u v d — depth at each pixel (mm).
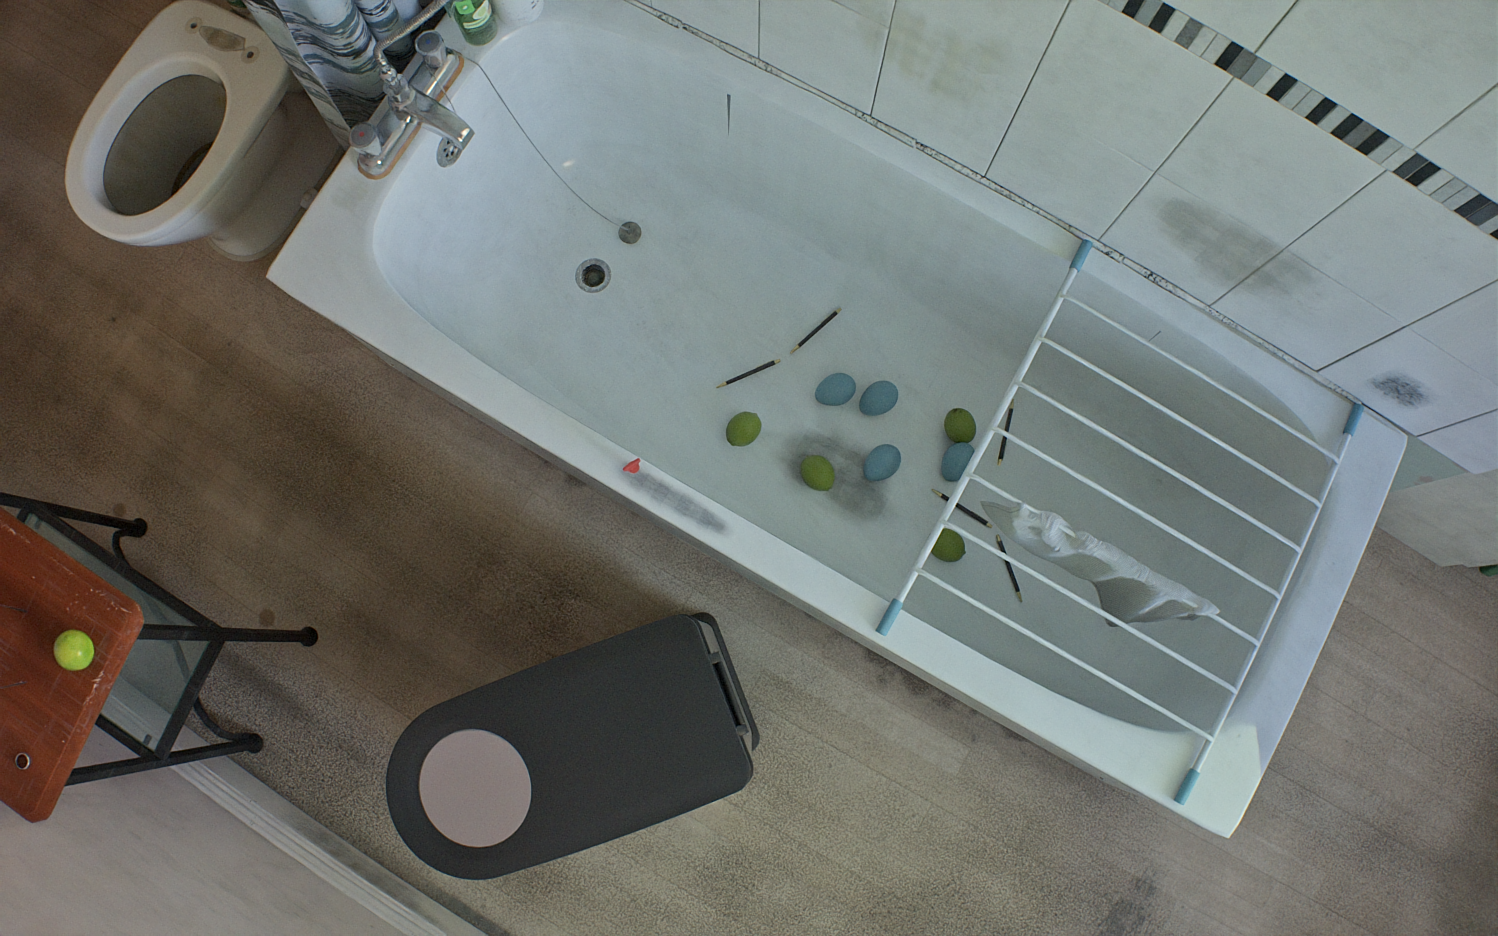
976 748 1996
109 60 2282
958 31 1282
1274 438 1618
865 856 1964
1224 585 1703
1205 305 1551
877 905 1947
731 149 1851
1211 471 1835
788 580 1495
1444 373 1321
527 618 2049
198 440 2118
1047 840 1963
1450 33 842
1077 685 1838
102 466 2111
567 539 2074
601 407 1960
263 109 1805
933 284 1905
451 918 1916
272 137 1882
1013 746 1995
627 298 1998
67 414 2132
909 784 1986
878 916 1943
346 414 2123
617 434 1948
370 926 1723
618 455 1529
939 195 1613
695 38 1642
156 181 1975
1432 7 830
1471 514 1760
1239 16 985
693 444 1946
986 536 1911
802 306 1989
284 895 1638
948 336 1975
